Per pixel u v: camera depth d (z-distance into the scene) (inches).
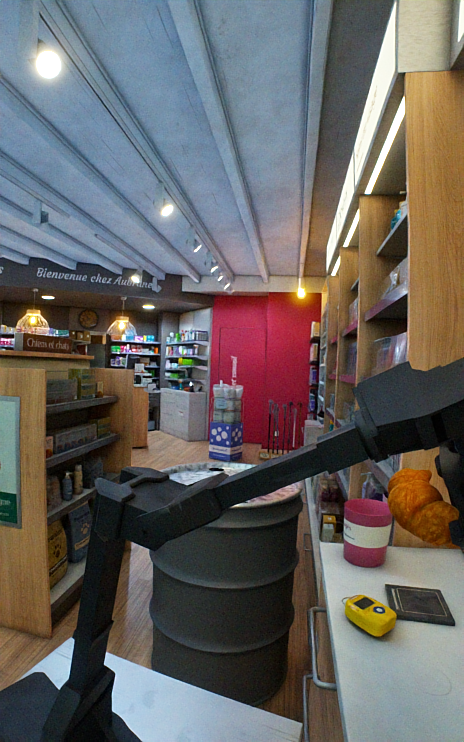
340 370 96.29
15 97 79.57
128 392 106.20
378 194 64.74
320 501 84.98
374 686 19.28
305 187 116.63
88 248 203.57
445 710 17.73
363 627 23.71
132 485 14.73
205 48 65.76
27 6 51.55
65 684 15.56
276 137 97.95
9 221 162.55
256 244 178.23
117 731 17.61
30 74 74.32
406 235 53.66
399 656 21.54
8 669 59.36
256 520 53.83
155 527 12.70
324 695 27.61
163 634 58.02
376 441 11.72
